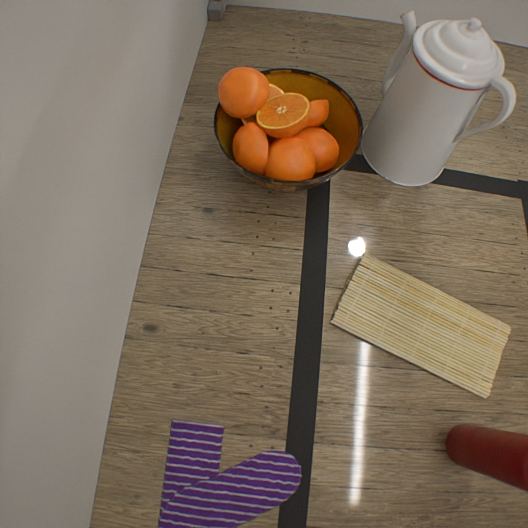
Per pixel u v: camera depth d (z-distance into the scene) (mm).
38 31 227
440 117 417
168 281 492
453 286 495
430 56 373
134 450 418
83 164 318
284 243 513
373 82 623
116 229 408
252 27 668
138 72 404
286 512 398
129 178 426
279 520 395
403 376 453
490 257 511
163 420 431
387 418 436
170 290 488
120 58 354
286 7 685
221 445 422
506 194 549
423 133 448
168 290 487
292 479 409
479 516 395
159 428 428
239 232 518
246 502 399
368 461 418
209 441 422
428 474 413
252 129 438
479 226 528
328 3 665
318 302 485
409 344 460
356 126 475
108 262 397
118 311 438
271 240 514
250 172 433
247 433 428
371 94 612
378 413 438
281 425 432
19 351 253
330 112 518
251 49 646
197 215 526
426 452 421
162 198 534
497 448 324
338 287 493
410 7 647
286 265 502
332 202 536
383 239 518
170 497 399
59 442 316
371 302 478
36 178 254
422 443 425
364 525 393
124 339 464
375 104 604
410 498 403
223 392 445
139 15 378
